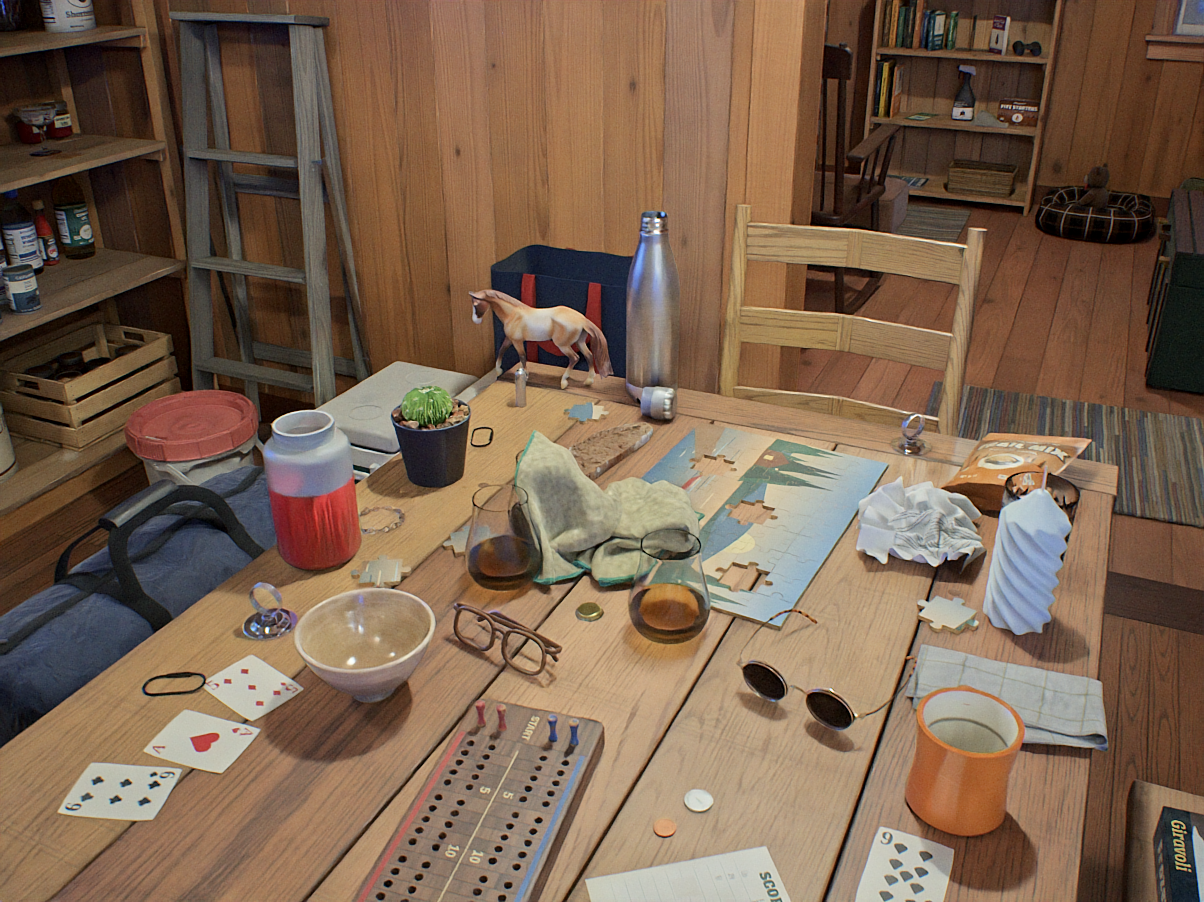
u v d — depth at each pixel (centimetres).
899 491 135.8
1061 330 403.6
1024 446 142.0
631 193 253.4
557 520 126.4
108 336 332.4
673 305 157.3
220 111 289.9
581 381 173.1
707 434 154.8
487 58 254.4
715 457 148.7
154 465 268.6
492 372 268.5
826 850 88.1
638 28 236.4
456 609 112.9
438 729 101.3
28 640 125.6
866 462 147.0
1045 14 528.0
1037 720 100.3
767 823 90.7
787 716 102.6
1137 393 352.5
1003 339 395.6
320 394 288.8
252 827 90.5
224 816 91.6
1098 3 517.6
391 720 102.4
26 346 314.3
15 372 297.3
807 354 383.4
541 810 89.0
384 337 302.6
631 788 94.9
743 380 259.3
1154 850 125.8
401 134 272.9
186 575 140.8
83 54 306.2
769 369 255.3
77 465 292.7
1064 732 98.8
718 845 88.7
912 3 534.6
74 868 86.5
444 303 289.1
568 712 103.3
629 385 163.9
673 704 104.2
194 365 304.6
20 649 124.3
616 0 235.8
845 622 115.8
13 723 122.1
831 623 115.6
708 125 238.9
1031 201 558.0
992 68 549.6
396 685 102.3
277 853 88.0
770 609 117.1
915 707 102.9
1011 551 110.5
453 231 278.5
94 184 325.7
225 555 145.5
